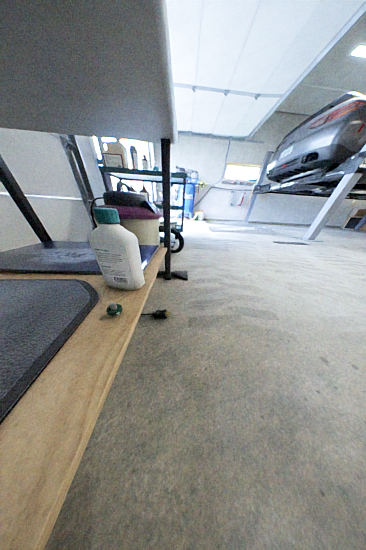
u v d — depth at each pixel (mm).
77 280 301
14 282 277
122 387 295
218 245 1530
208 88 1965
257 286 733
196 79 1840
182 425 249
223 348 392
